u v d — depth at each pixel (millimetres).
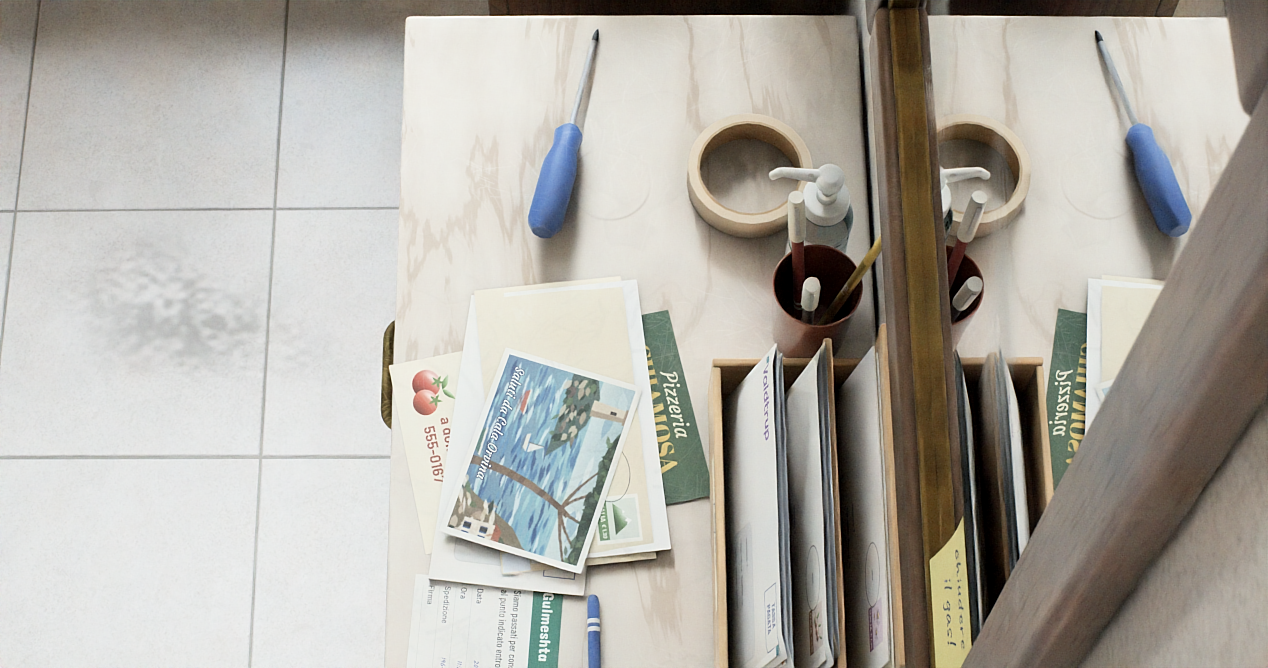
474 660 1589
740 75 1773
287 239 2607
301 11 2727
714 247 1715
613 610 1603
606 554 1614
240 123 2667
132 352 2551
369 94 2682
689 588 1610
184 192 2631
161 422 2518
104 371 2542
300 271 2591
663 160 1744
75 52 2705
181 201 2626
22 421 2518
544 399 1658
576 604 1605
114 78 2691
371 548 2462
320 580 2447
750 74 1774
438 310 1694
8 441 2509
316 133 2662
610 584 1611
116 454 2503
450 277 1705
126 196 2629
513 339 1677
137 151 2652
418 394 1667
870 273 1708
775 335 1664
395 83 2688
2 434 2512
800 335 1619
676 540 1624
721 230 1716
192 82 2689
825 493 1518
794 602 1554
